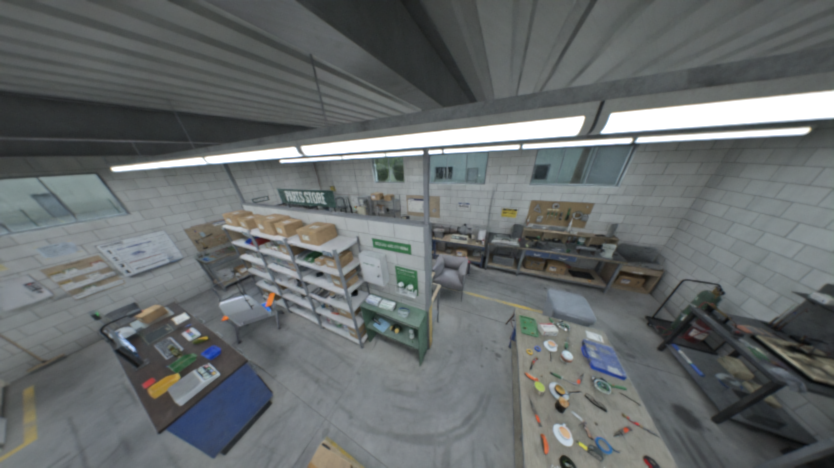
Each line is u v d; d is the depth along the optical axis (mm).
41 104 1165
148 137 1538
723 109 376
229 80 1095
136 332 2351
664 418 2072
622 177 3536
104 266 3303
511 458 1856
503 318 3413
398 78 579
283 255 2865
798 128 1683
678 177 3202
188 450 2015
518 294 3964
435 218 5621
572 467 1276
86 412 2379
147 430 2186
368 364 2767
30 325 2837
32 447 2095
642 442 1388
